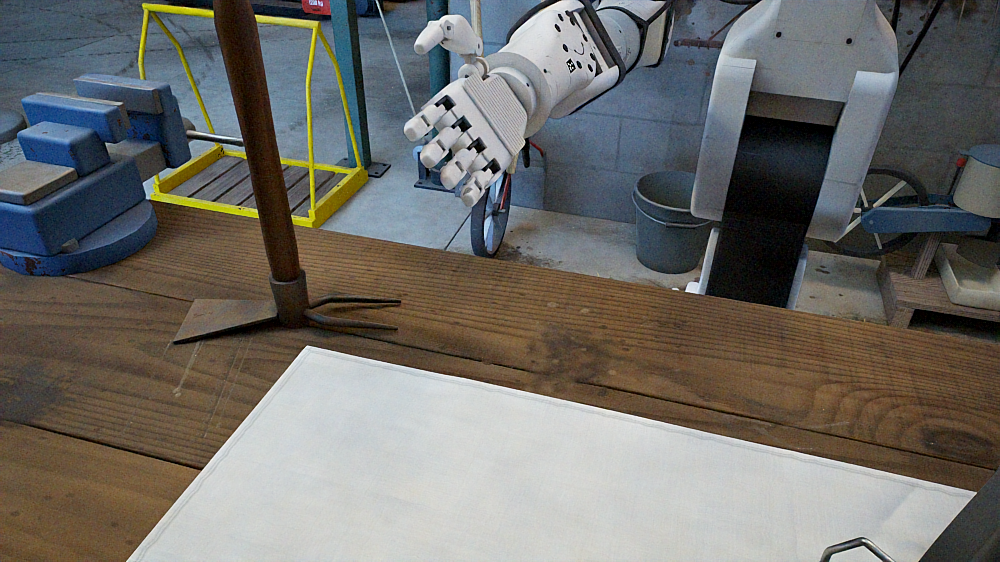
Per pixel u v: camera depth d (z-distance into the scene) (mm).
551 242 2481
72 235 704
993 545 260
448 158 2768
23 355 605
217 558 444
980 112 2083
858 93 815
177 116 822
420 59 4220
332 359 602
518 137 579
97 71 3930
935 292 2076
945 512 481
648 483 496
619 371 595
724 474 504
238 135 3232
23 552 450
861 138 840
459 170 507
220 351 612
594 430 537
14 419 546
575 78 641
